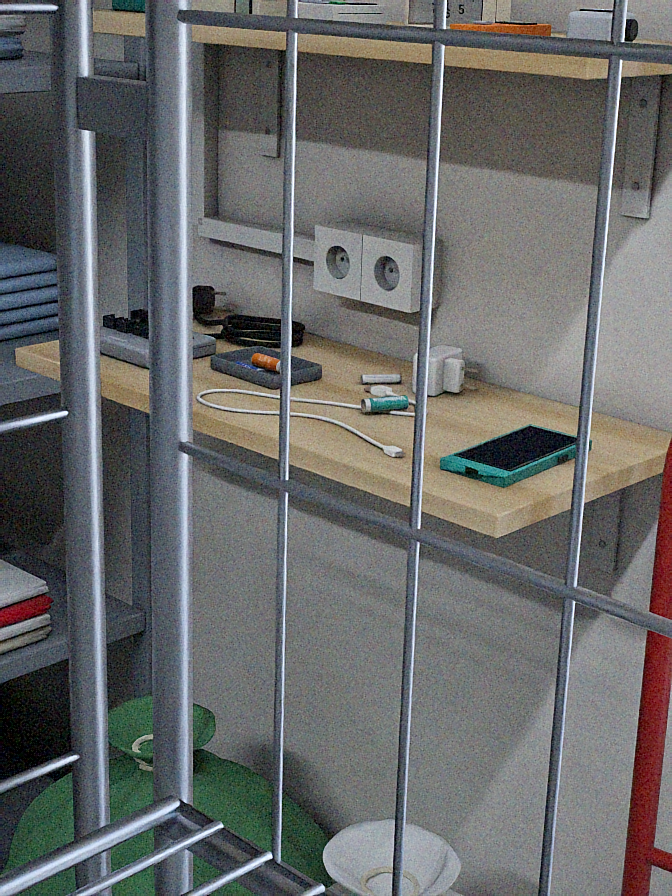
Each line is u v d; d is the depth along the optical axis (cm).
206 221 190.3
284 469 79.9
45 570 224.7
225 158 189.0
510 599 170.3
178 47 78.7
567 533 162.4
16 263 202.7
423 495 132.1
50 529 236.1
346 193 175.3
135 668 216.9
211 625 211.4
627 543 157.0
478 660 175.9
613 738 163.8
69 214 87.5
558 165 153.3
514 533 167.8
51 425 229.8
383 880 160.9
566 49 61.6
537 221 156.6
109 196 207.6
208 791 183.2
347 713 194.5
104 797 100.5
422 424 72.1
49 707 247.7
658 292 148.0
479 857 182.6
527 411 155.5
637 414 152.8
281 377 78.4
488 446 140.2
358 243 168.7
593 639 162.9
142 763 181.8
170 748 91.7
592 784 167.4
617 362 153.2
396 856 79.8
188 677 90.9
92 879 101.9
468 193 162.4
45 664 200.9
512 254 159.9
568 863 172.4
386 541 182.7
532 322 159.9
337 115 173.8
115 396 161.8
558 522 163.0
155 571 88.4
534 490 132.6
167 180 80.7
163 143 80.1
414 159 166.8
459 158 162.3
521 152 156.3
